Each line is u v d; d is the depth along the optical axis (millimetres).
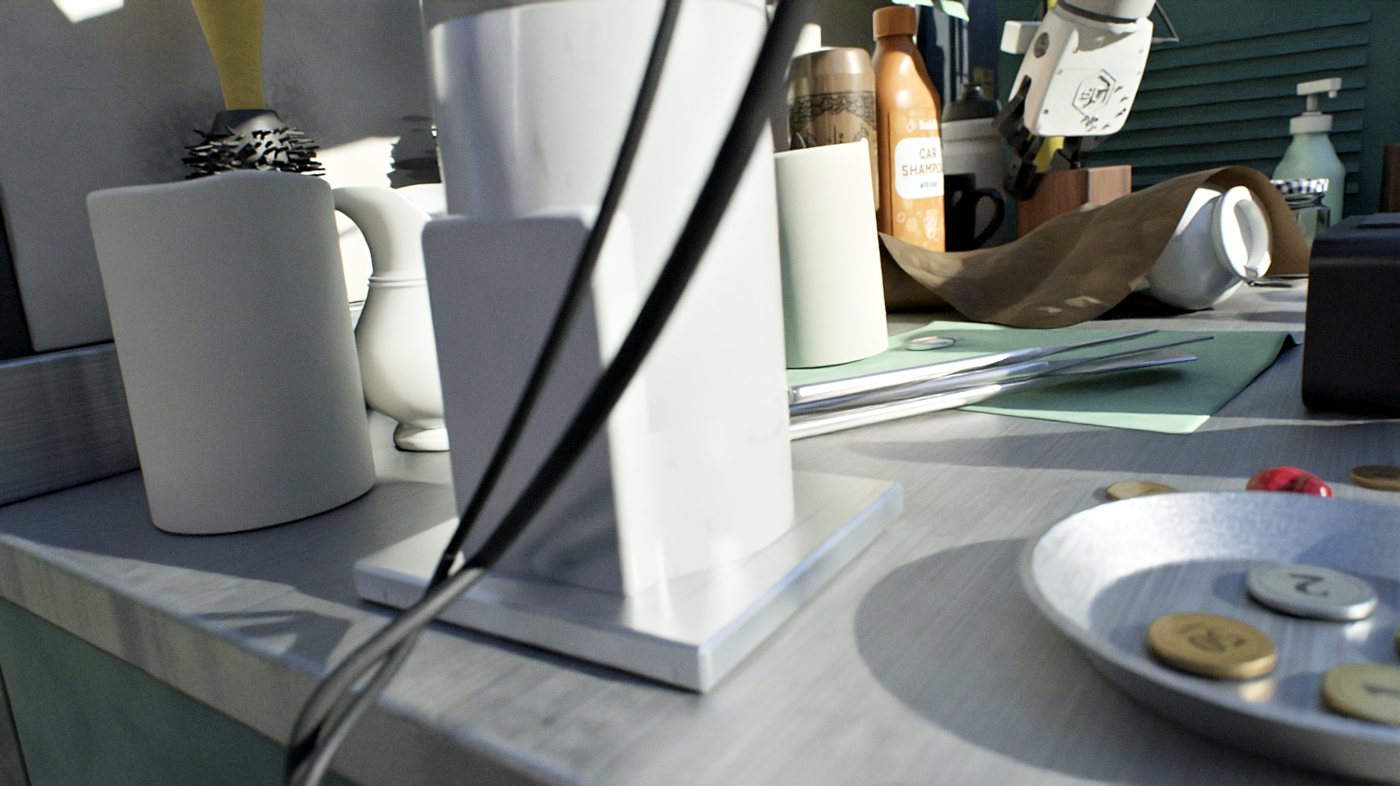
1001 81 1189
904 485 330
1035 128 814
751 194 236
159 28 440
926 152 820
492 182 223
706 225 128
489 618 236
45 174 406
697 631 207
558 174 216
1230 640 197
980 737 181
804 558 243
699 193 126
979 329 605
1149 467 329
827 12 966
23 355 403
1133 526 247
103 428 419
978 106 1012
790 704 197
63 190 412
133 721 318
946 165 1039
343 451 354
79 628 319
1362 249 357
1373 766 154
